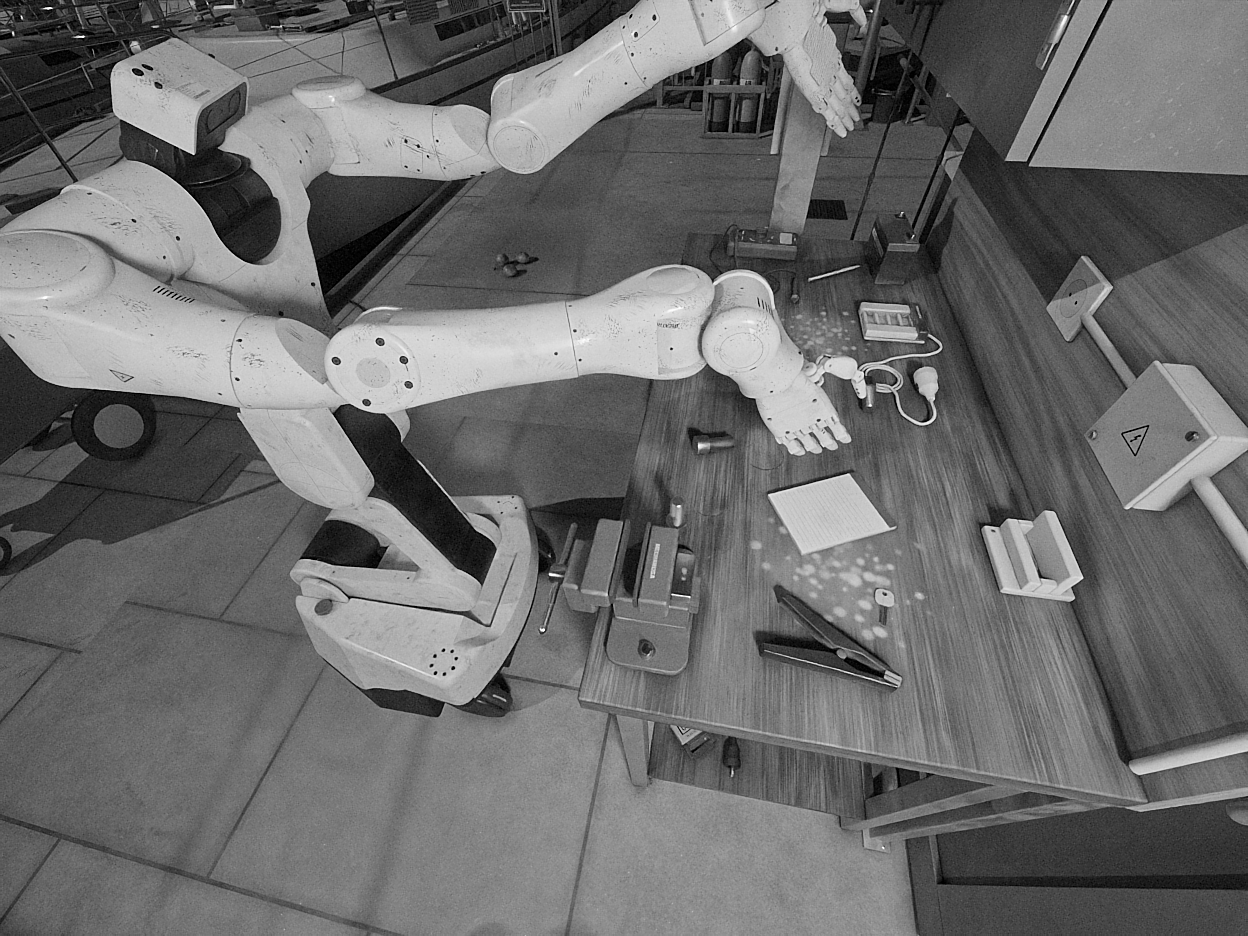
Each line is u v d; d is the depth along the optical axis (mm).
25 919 1141
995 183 926
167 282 522
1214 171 394
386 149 688
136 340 412
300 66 4329
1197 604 465
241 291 584
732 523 719
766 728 544
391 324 453
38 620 1641
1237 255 464
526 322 479
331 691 1460
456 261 3138
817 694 564
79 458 2133
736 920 1102
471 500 1421
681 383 922
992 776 508
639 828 1219
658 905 1124
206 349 431
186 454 2122
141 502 1958
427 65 4709
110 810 1281
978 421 830
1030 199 809
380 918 1127
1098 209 653
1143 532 533
